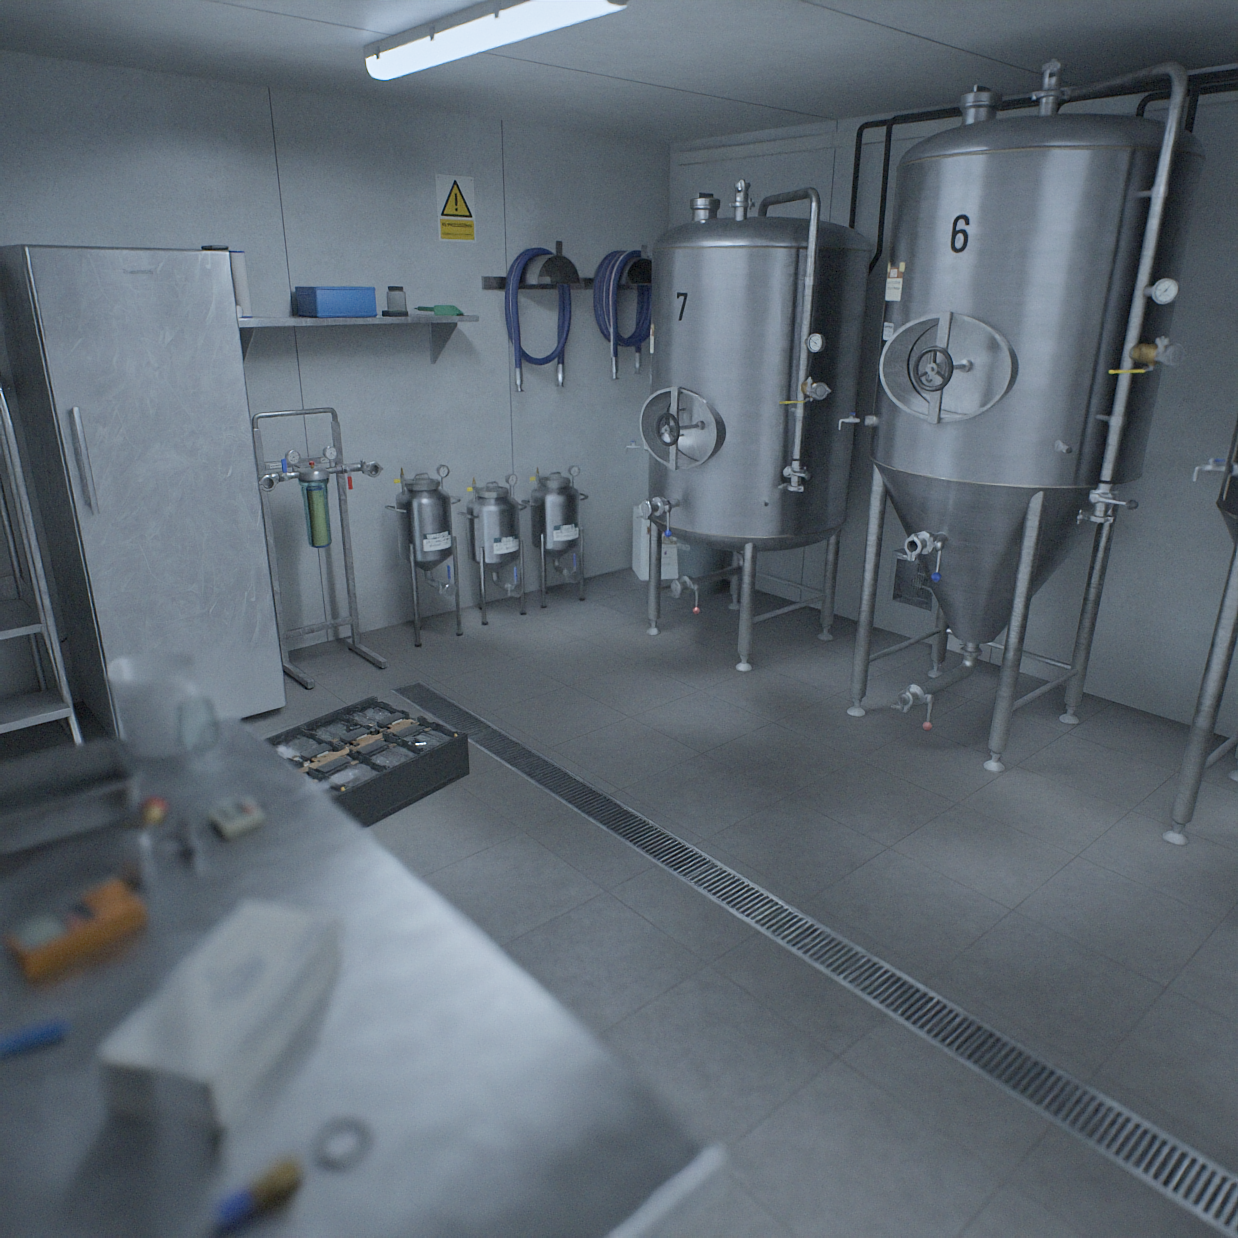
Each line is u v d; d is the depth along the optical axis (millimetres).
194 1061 842
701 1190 816
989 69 3241
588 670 4157
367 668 4155
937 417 3008
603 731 3595
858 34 2804
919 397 3207
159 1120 859
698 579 4263
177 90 3468
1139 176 2665
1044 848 2875
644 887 2671
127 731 1489
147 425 3088
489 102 3933
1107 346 2824
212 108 3559
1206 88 3150
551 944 2438
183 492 3219
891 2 2482
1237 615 2639
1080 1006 2246
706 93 3701
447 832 2928
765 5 2520
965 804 3114
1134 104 3335
